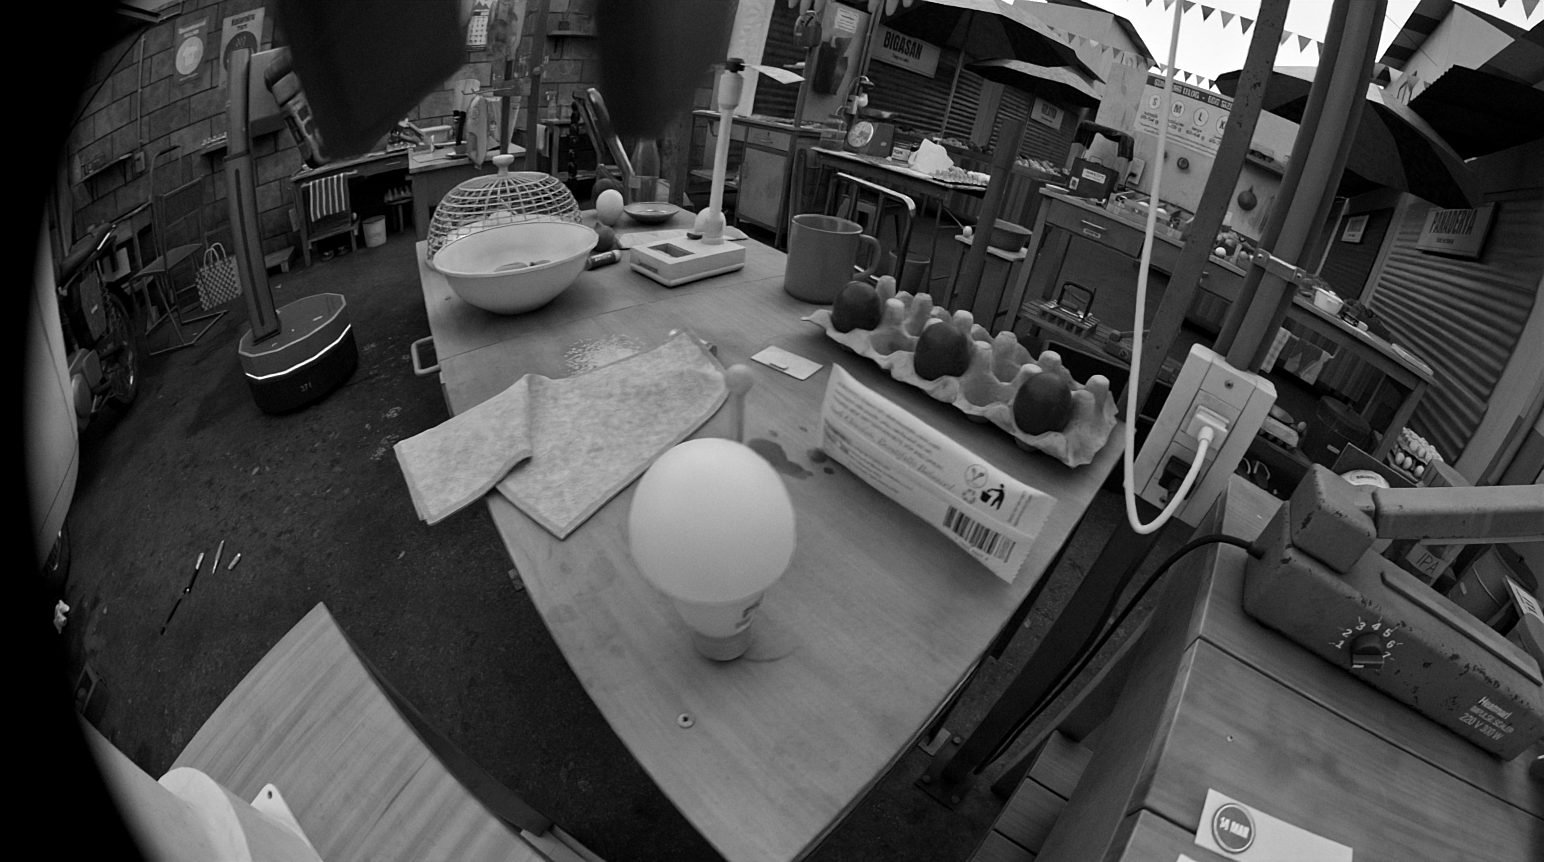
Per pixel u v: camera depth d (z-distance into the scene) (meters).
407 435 1.014
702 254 0.533
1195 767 0.189
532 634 0.761
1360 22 0.190
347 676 0.145
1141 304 0.293
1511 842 0.098
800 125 2.756
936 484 0.280
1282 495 1.962
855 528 0.287
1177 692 0.237
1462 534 0.195
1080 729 0.600
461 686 0.600
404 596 0.670
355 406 0.994
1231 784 0.180
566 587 0.197
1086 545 1.427
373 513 0.772
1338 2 0.204
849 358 0.463
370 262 1.781
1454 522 0.198
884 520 0.299
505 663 0.684
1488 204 2.070
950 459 0.275
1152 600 1.280
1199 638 0.268
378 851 0.083
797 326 0.495
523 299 0.360
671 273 0.496
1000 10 3.287
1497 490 0.188
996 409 0.388
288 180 1.310
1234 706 0.223
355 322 1.319
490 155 1.125
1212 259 1.777
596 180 1.341
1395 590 0.238
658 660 0.185
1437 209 3.073
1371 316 3.024
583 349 0.369
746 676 0.193
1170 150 2.088
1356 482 0.306
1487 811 0.128
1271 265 0.289
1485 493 0.192
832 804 0.155
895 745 0.183
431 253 0.416
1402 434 1.629
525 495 0.229
